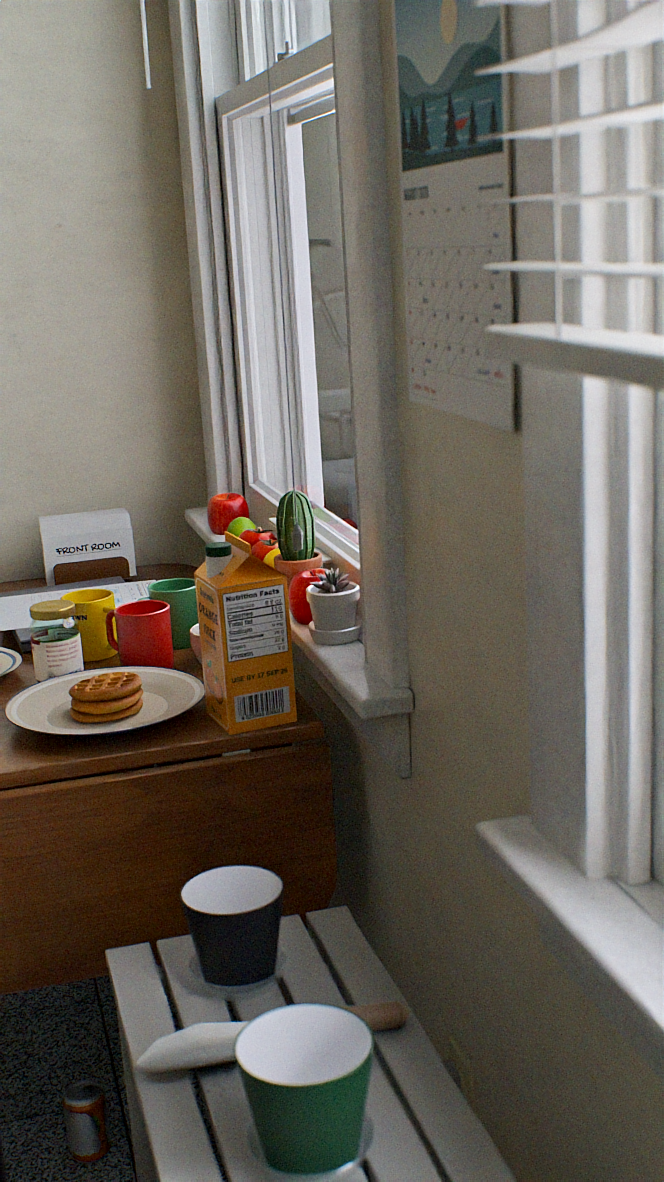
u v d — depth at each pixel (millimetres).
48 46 2394
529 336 882
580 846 1074
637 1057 1063
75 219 2478
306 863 1762
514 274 1107
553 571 1057
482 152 1128
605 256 945
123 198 2492
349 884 1942
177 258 2545
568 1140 1229
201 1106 2164
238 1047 1068
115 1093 2210
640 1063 1059
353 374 1526
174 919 1730
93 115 2443
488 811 1331
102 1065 2288
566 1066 1212
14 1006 2481
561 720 1078
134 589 2368
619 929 989
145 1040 1256
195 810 1702
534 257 1017
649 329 943
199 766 1690
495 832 1158
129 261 2522
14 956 1683
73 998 2497
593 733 1036
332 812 1754
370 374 1463
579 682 1038
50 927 1687
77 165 2456
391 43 1323
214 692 1754
